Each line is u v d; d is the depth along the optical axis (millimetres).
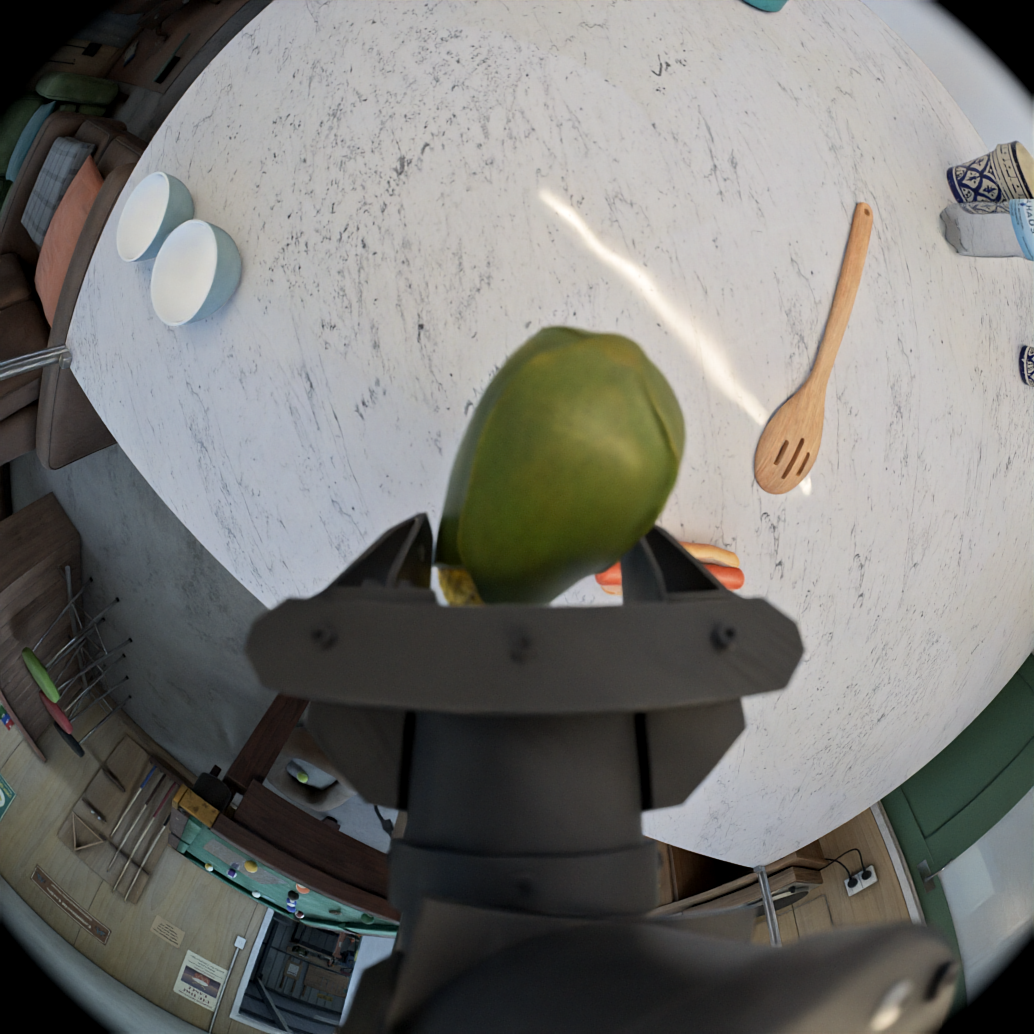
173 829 902
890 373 266
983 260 183
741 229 241
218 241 216
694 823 552
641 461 87
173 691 1811
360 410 323
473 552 113
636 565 126
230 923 1517
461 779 71
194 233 225
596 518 96
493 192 248
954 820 575
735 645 70
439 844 63
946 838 552
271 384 317
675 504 335
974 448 274
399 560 115
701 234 248
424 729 85
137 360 308
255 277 278
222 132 207
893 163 174
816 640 383
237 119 203
